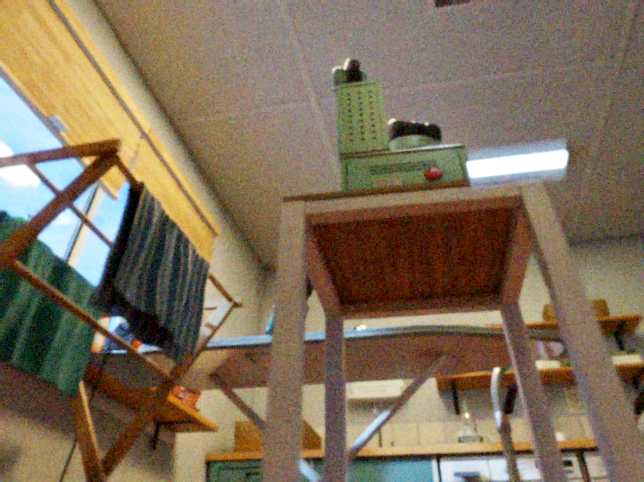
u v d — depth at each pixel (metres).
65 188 0.848
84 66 2.094
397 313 1.229
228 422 3.116
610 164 3.204
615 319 3.191
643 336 3.337
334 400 1.102
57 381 1.097
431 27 2.438
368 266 1.119
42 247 1.130
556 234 0.794
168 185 2.696
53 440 1.700
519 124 2.941
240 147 3.120
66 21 2.000
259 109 2.866
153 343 0.979
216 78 2.699
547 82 2.693
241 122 2.953
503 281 1.130
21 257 1.070
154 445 2.246
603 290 3.604
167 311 0.970
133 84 2.583
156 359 1.510
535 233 0.803
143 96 2.669
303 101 2.816
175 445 2.467
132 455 2.117
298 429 0.678
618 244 3.821
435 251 1.068
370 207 0.897
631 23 2.394
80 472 1.801
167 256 1.005
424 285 1.186
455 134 3.012
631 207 3.559
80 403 1.203
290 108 2.864
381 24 2.429
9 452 1.519
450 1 2.324
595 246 3.848
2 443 1.500
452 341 1.382
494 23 2.415
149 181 2.486
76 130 1.981
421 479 2.502
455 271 1.133
